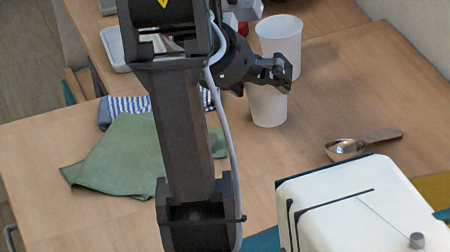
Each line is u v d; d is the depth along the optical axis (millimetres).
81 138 1802
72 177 1721
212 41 1225
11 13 3797
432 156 1663
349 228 1079
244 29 2035
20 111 3324
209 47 1212
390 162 1154
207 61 1197
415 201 1099
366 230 1074
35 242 1613
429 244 1049
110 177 1691
